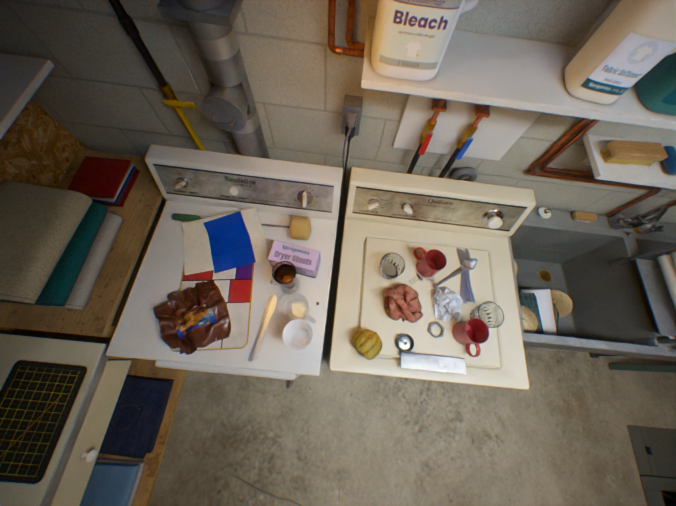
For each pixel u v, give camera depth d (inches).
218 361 34.09
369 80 21.65
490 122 33.26
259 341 35.08
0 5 26.84
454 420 65.60
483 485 61.23
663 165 33.14
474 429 65.21
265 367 34.24
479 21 24.43
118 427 50.24
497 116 32.40
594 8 22.85
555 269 59.60
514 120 32.69
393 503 58.83
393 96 32.07
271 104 34.67
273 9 25.03
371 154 41.39
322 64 29.33
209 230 40.09
